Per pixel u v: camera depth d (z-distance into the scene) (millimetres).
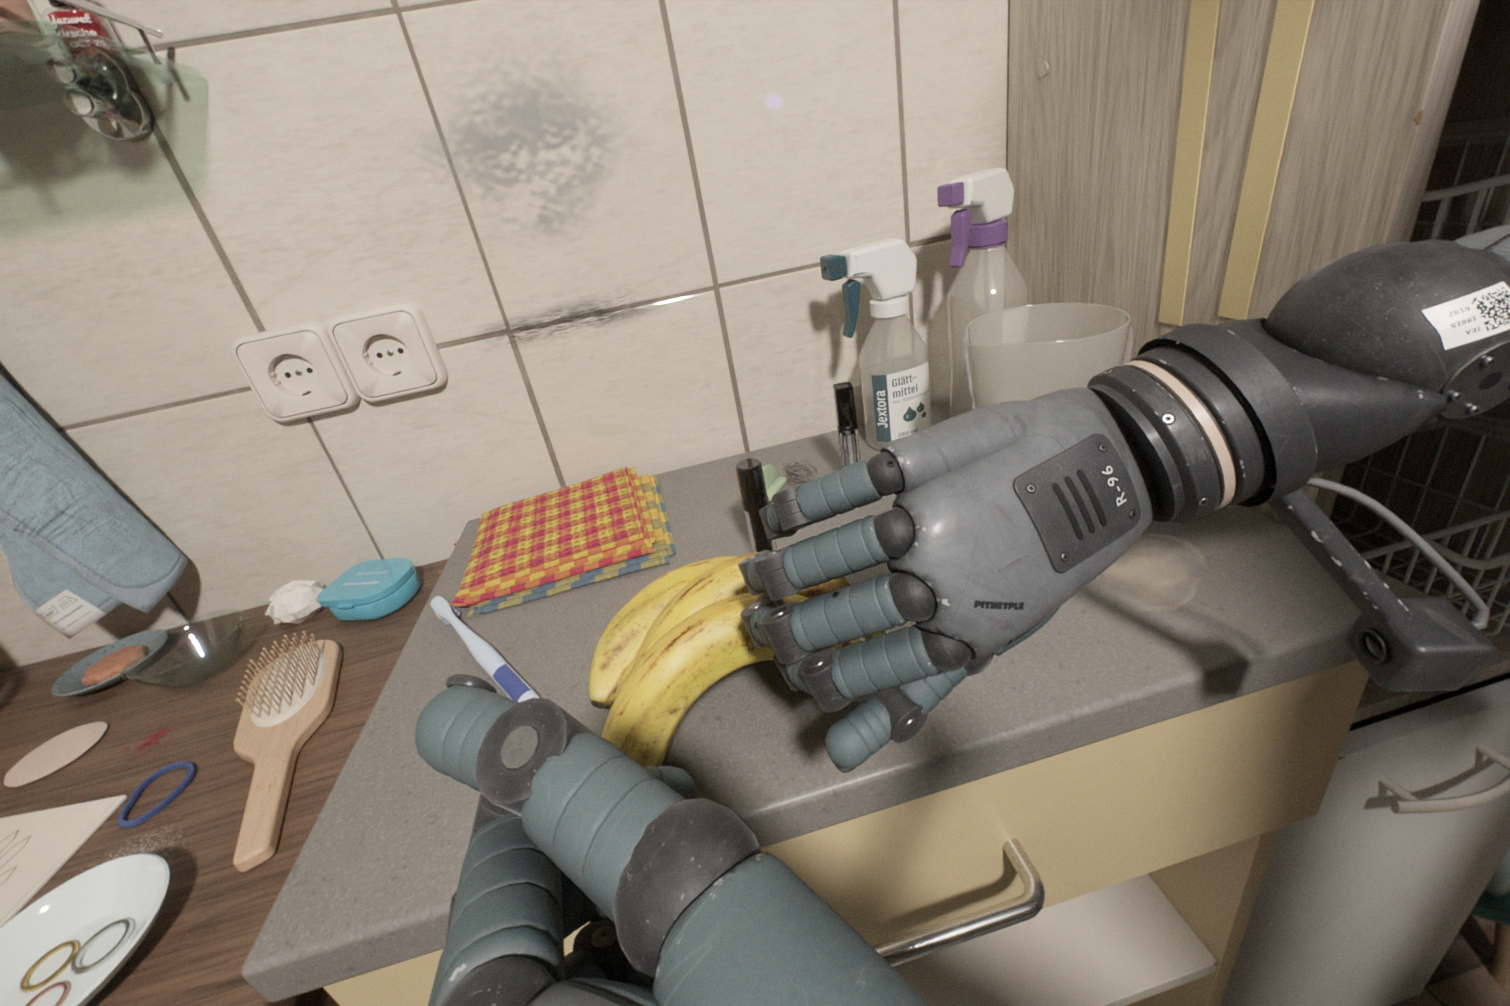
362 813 300
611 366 572
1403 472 577
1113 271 469
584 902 125
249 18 425
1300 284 198
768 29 488
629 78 483
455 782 307
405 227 494
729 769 285
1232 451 178
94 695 504
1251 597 323
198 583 578
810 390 622
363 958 251
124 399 504
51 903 311
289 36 433
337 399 524
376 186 479
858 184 550
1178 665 292
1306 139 318
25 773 424
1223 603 323
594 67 476
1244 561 348
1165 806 347
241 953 286
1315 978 613
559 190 504
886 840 308
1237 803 361
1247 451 176
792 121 518
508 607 442
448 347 538
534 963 75
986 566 179
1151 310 442
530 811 90
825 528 462
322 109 453
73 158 437
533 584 449
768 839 271
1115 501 187
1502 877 656
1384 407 168
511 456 588
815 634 197
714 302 567
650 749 258
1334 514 634
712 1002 63
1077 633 322
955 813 311
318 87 448
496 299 530
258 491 555
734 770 284
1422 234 521
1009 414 198
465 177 488
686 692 265
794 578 201
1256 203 350
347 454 558
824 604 198
